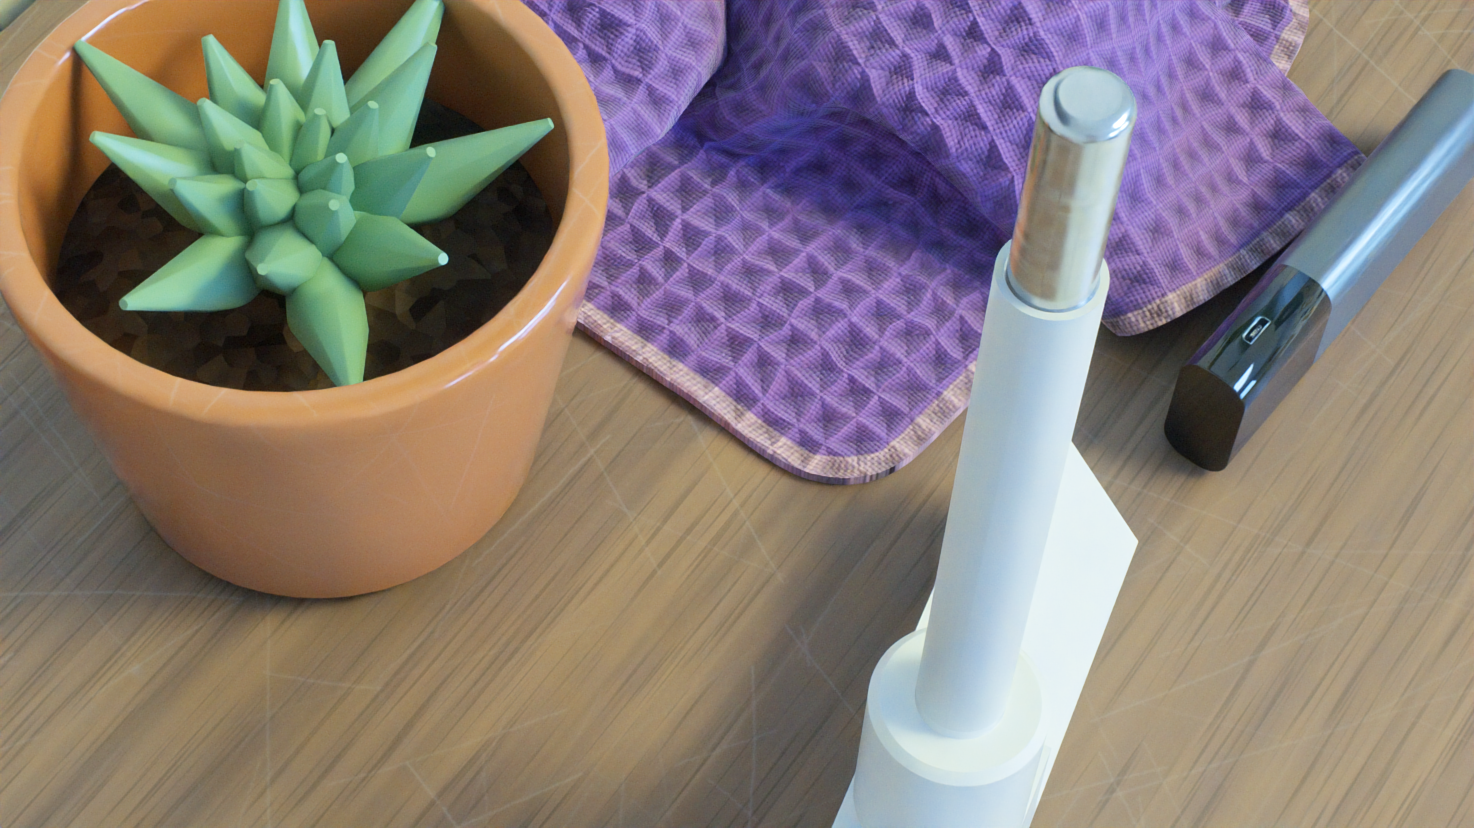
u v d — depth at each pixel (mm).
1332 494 575
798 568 560
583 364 585
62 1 635
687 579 558
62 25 519
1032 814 526
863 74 585
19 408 574
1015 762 466
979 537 418
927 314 592
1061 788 536
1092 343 383
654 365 582
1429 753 543
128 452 502
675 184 608
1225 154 611
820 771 536
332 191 499
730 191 608
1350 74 638
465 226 531
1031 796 501
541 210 539
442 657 546
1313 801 536
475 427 500
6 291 486
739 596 556
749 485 571
